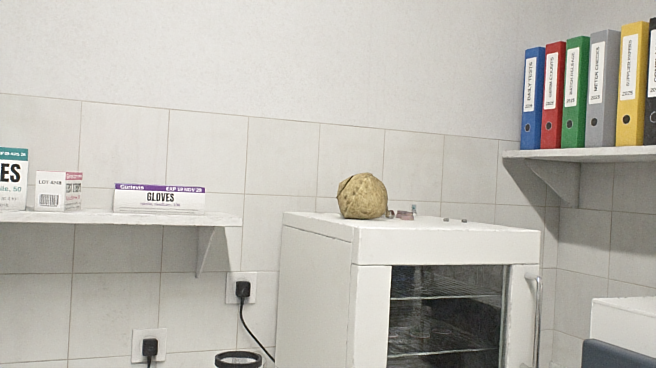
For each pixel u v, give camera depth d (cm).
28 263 144.0
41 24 144.3
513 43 199.2
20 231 143.2
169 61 156.1
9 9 141.6
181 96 157.5
